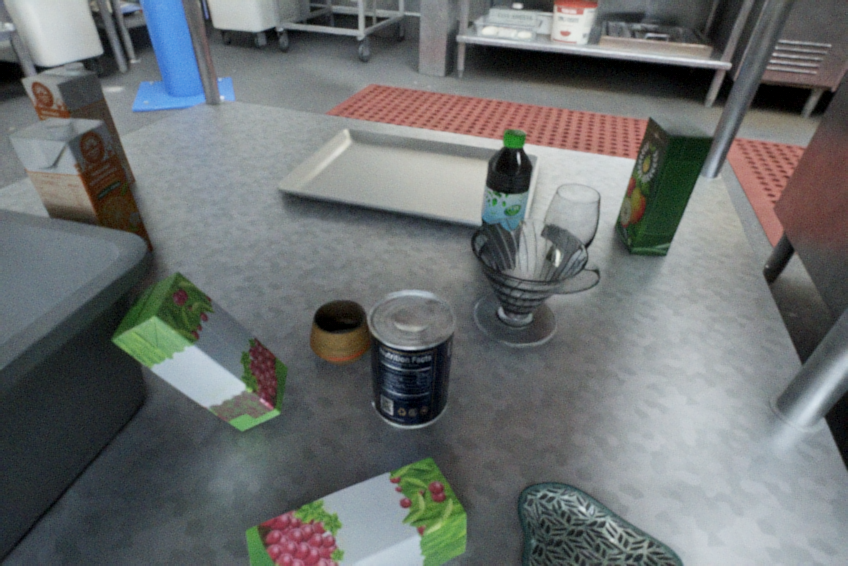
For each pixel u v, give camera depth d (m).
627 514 0.432
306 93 2.177
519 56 2.923
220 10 2.683
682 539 0.416
